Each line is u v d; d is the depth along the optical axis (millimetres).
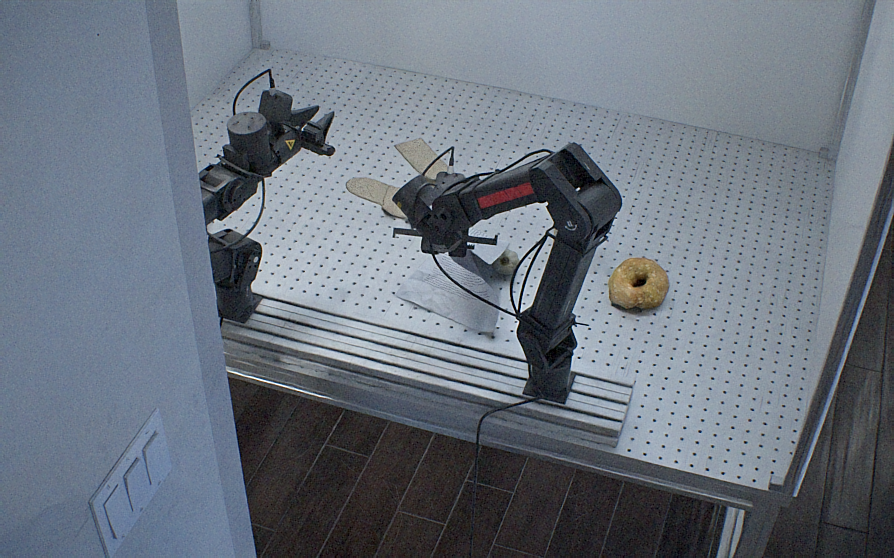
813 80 2341
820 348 1854
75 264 1144
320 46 2716
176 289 1374
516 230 2217
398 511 2837
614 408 1805
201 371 1495
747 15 2304
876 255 1404
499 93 2604
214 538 1664
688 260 2153
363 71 2675
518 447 1871
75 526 1258
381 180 2339
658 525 2804
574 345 1802
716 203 2293
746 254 2168
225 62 2644
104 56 1103
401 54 2655
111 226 1195
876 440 3013
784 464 1766
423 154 2406
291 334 1930
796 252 2175
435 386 1847
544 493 2884
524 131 2484
